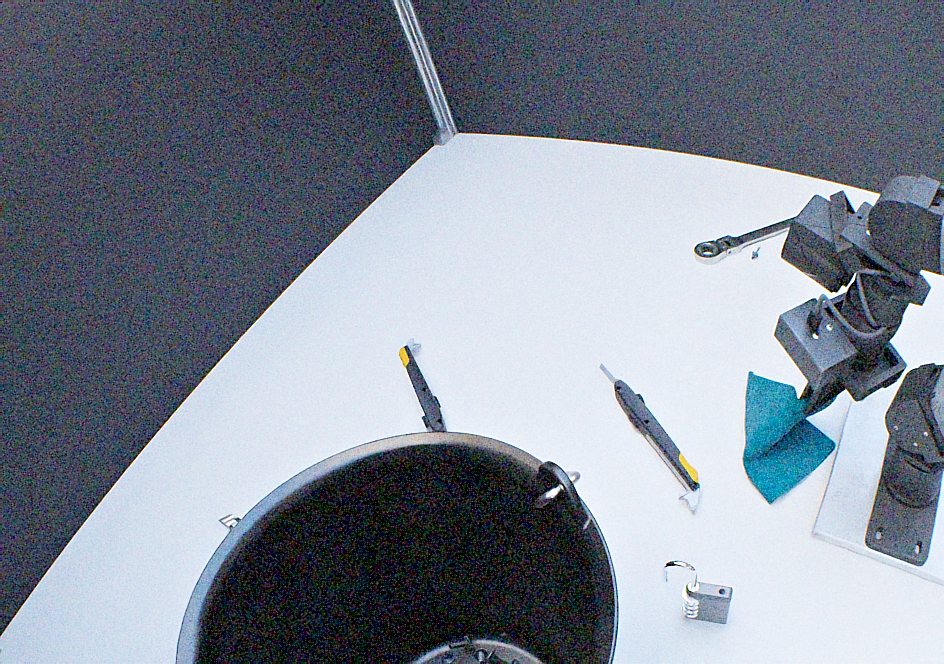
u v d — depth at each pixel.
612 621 0.400
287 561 0.569
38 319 0.856
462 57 1.210
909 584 0.575
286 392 1.036
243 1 0.908
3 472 0.880
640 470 0.767
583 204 1.098
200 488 0.974
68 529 0.998
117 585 0.916
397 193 1.298
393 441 0.543
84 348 0.932
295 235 1.184
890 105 0.771
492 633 0.694
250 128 1.024
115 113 0.831
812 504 0.668
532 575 0.574
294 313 1.154
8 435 0.871
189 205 0.992
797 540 0.652
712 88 0.967
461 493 0.552
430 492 0.563
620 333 0.898
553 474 0.443
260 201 1.097
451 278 1.077
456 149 1.345
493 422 0.876
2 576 0.918
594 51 1.042
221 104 0.963
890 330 0.504
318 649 0.615
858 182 0.923
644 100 1.071
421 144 1.356
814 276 0.524
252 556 0.543
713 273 0.912
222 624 0.518
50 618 0.922
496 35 1.123
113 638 0.862
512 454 0.495
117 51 0.789
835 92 0.822
